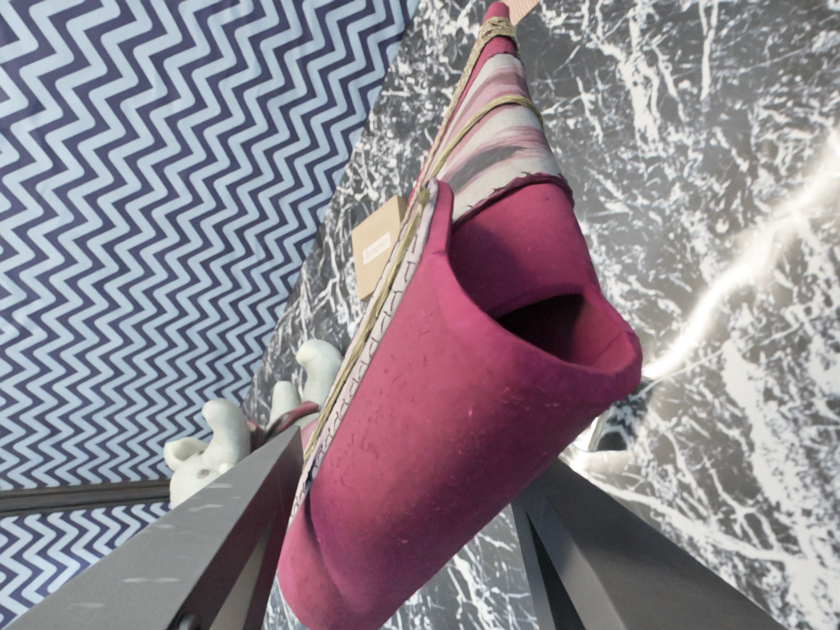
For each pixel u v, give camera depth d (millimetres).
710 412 344
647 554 75
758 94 344
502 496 78
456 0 595
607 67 434
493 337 59
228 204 694
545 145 111
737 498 326
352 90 680
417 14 650
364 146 709
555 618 88
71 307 680
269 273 786
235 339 830
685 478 351
